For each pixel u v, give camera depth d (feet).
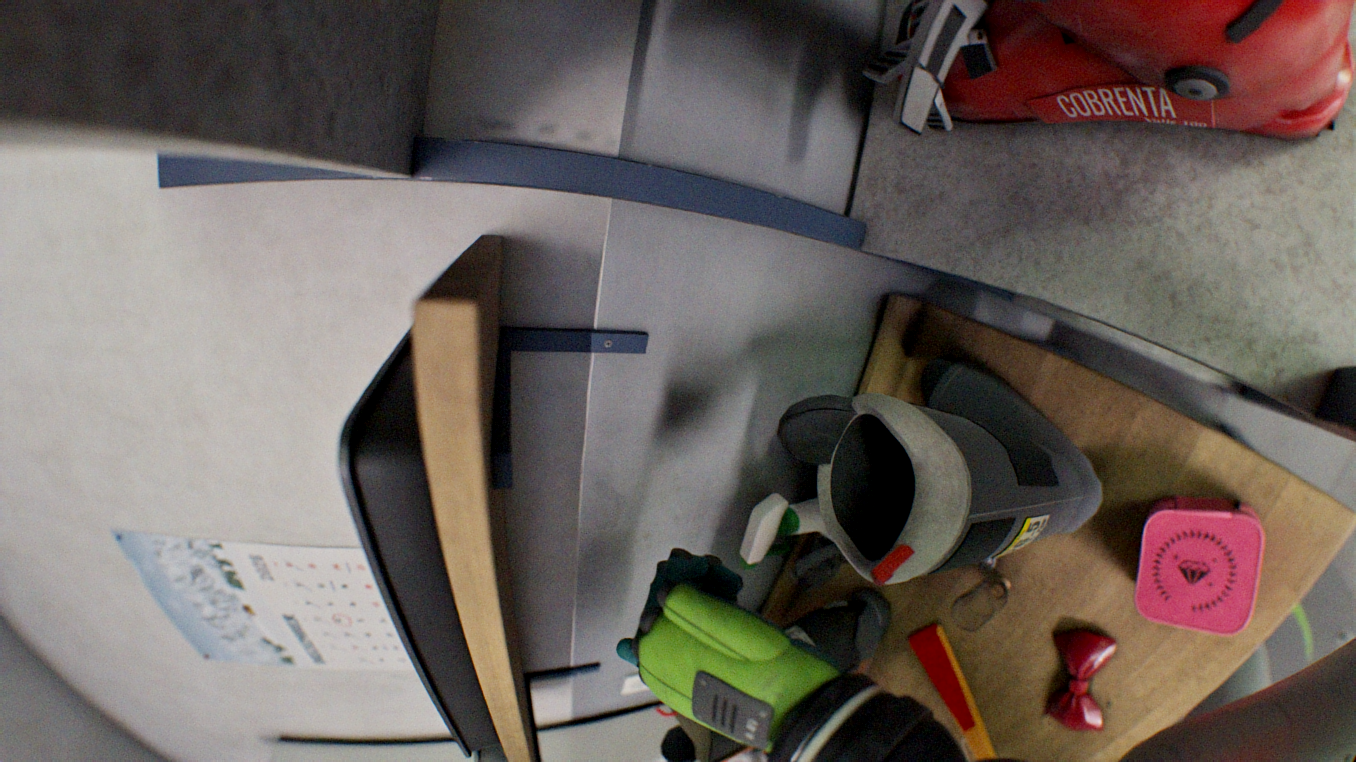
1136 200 0.465
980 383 1.140
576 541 1.566
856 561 0.720
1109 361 2.169
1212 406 1.392
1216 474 0.509
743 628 0.504
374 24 0.385
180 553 0.941
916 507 0.584
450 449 0.391
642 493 1.568
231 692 1.285
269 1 0.177
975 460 0.644
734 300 1.339
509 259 1.044
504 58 0.813
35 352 0.483
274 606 1.183
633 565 1.746
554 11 0.794
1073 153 0.573
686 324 1.316
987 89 0.567
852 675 0.418
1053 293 0.669
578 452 1.386
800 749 0.351
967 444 0.675
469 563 0.462
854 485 0.926
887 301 1.601
